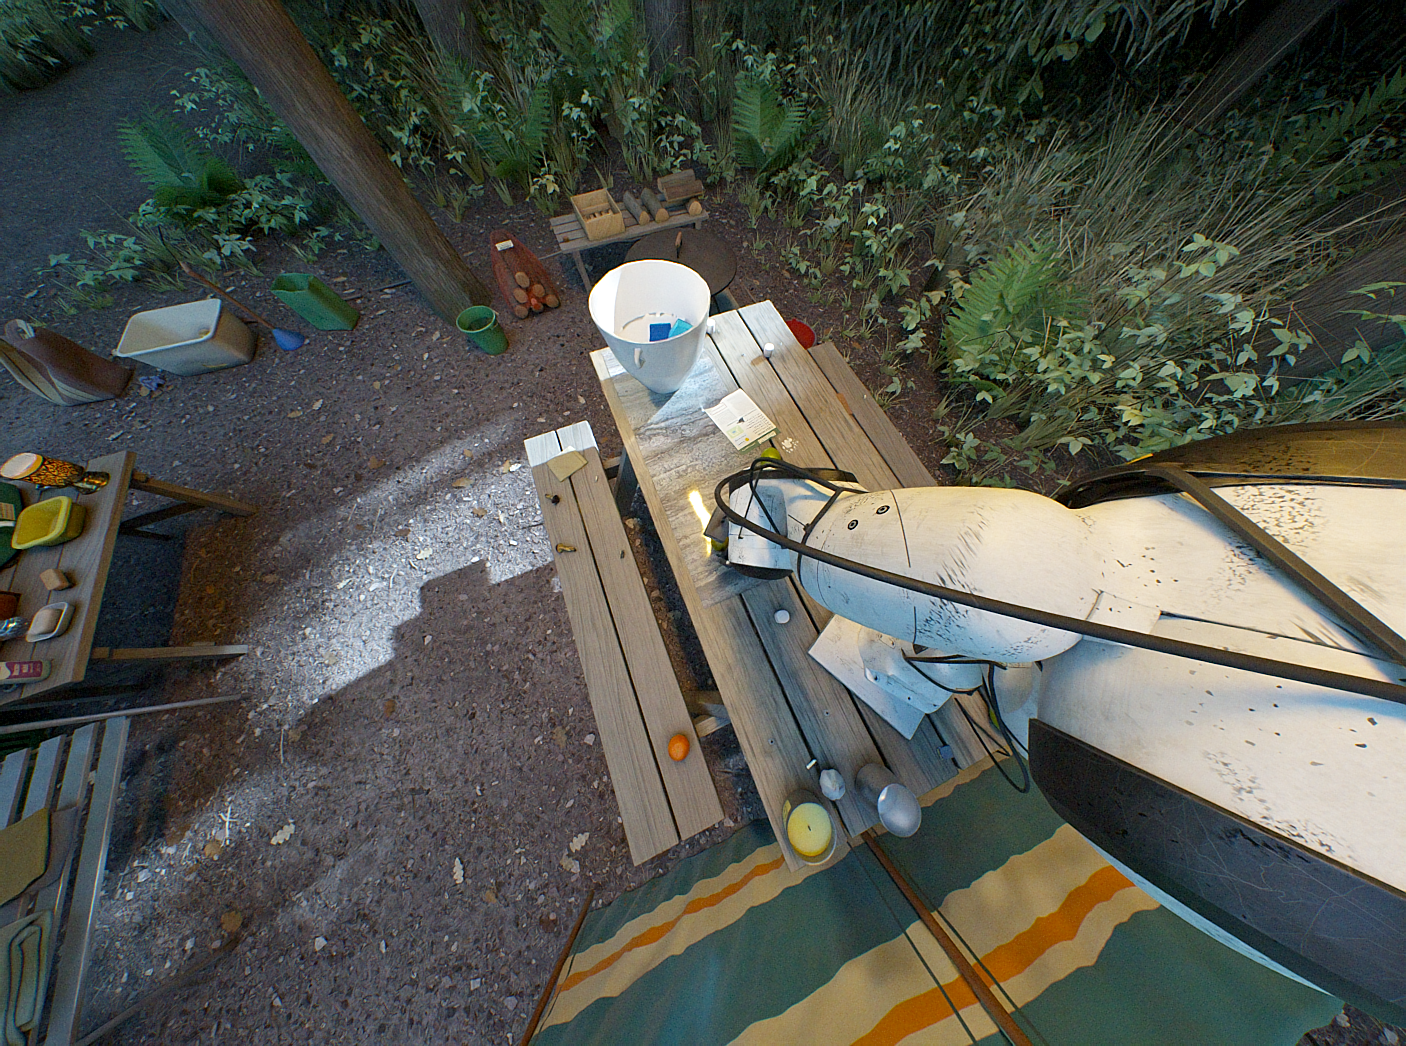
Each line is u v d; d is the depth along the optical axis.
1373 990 0.082
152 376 1.858
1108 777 0.121
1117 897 0.533
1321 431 0.117
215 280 2.153
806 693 0.682
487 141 2.490
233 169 2.439
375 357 1.958
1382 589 0.096
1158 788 0.110
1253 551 0.113
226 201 2.220
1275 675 0.091
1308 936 0.087
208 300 1.833
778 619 0.705
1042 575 0.127
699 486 0.850
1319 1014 0.375
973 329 1.772
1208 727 0.107
